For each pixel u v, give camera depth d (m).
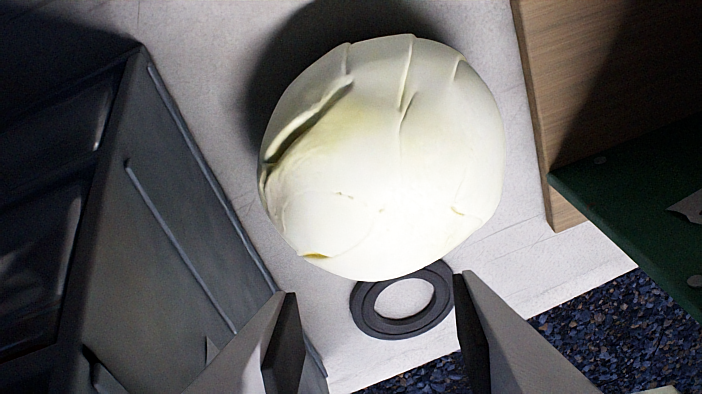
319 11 0.293
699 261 0.240
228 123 0.315
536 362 0.076
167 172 0.249
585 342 1.755
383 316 0.417
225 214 0.321
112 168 0.192
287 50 0.300
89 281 0.149
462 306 0.109
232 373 0.084
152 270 0.193
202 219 0.275
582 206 0.318
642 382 1.972
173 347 0.185
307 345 0.390
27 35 0.264
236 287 0.287
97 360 0.136
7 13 0.256
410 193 0.239
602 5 0.306
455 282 0.120
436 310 0.414
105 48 0.278
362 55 0.255
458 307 0.117
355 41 0.305
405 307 0.417
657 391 0.054
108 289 0.157
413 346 0.442
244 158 0.328
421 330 0.424
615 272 0.448
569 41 0.314
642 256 0.260
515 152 0.365
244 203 0.344
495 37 0.320
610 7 0.307
